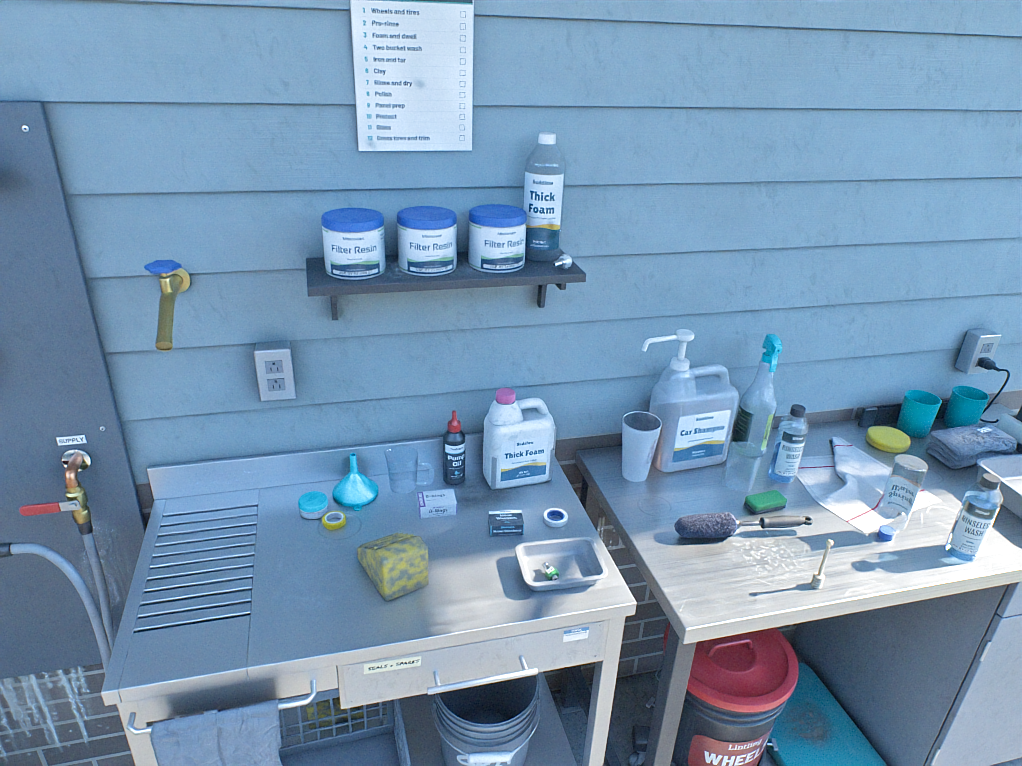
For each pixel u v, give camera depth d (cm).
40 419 142.2
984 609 166.7
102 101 122.4
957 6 153.7
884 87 157.9
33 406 140.6
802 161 161.1
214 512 154.2
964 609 172.2
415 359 159.7
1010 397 213.3
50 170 123.3
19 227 126.0
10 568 155.1
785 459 169.0
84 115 123.5
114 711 182.5
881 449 186.5
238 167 132.7
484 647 132.4
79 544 156.5
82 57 119.3
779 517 153.9
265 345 146.8
